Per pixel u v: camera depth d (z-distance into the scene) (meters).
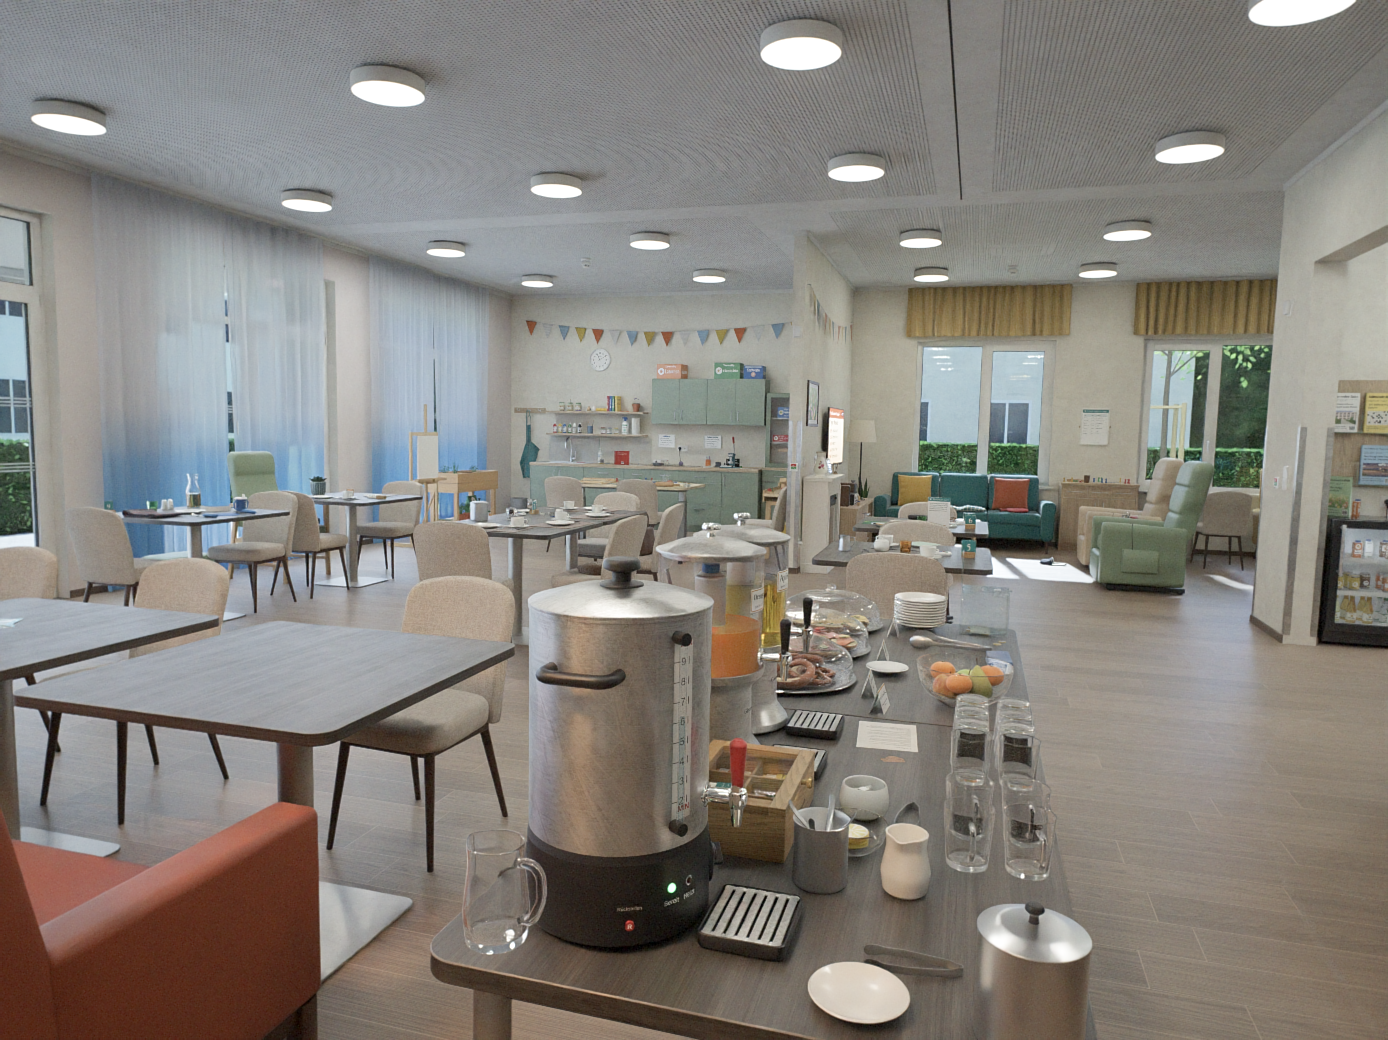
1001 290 11.658
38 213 6.897
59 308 7.000
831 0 4.093
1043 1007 0.956
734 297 12.727
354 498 7.905
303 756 2.503
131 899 1.500
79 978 1.382
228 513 6.461
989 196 7.417
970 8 4.143
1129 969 2.467
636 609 1.144
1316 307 6.219
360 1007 2.241
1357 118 5.454
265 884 1.746
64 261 7.020
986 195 7.387
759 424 12.445
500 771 3.782
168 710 2.099
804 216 8.240
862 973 1.113
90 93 5.465
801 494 9.192
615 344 13.285
